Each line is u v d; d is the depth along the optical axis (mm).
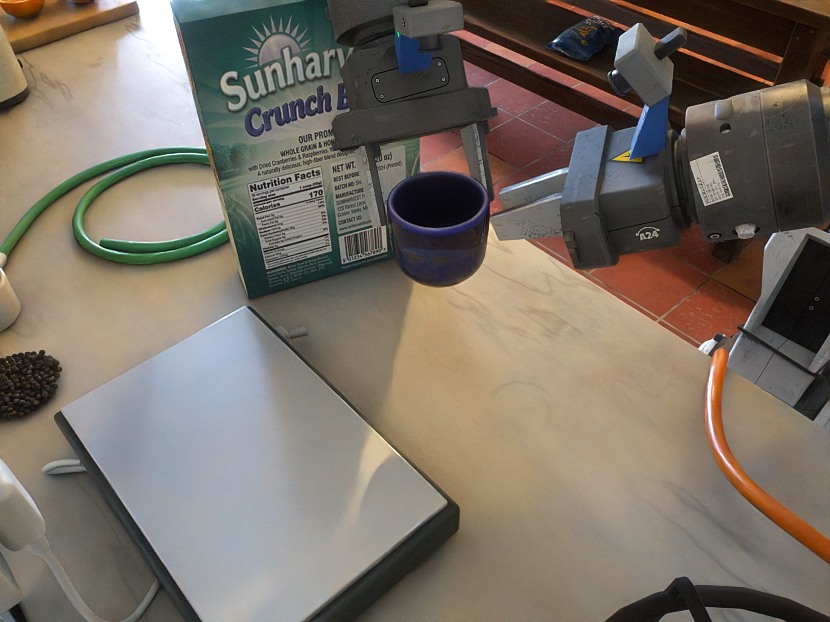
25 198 904
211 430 588
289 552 513
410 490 546
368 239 774
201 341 658
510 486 603
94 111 1053
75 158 966
